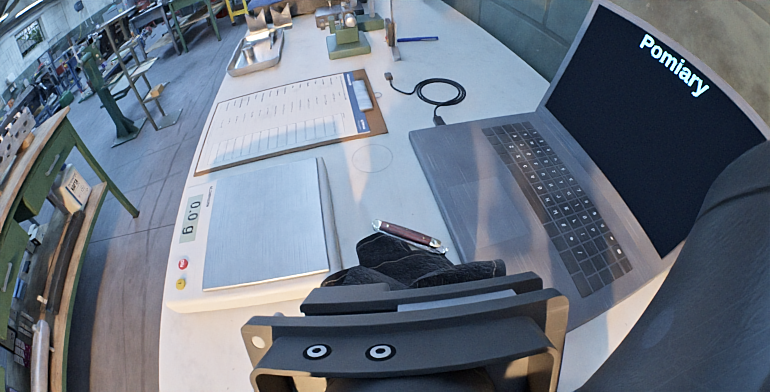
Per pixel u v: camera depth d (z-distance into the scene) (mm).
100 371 821
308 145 452
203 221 323
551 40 541
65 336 635
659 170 261
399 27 781
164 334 258
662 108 251
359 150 443
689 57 203
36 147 667
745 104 142
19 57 2524
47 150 748
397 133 465
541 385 67
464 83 560
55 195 918
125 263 1271
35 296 692
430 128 442
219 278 267
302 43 745
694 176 215
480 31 756
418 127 473
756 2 95
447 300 96
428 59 633
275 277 269
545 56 579
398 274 295
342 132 466
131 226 1449
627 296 251
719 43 183
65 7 3830
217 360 246
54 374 478
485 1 743
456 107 506
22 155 661
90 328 967
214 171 430
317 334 82
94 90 1620
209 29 4063
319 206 324
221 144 469
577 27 453
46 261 844
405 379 63
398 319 83
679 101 227
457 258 322
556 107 420
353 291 108
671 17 247
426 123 479
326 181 364
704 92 192
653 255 264
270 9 790
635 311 252
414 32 750
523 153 399
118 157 1941
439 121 457
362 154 437
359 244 321
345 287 113
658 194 263
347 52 647
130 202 1584
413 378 63
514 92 538
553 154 397
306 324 83
